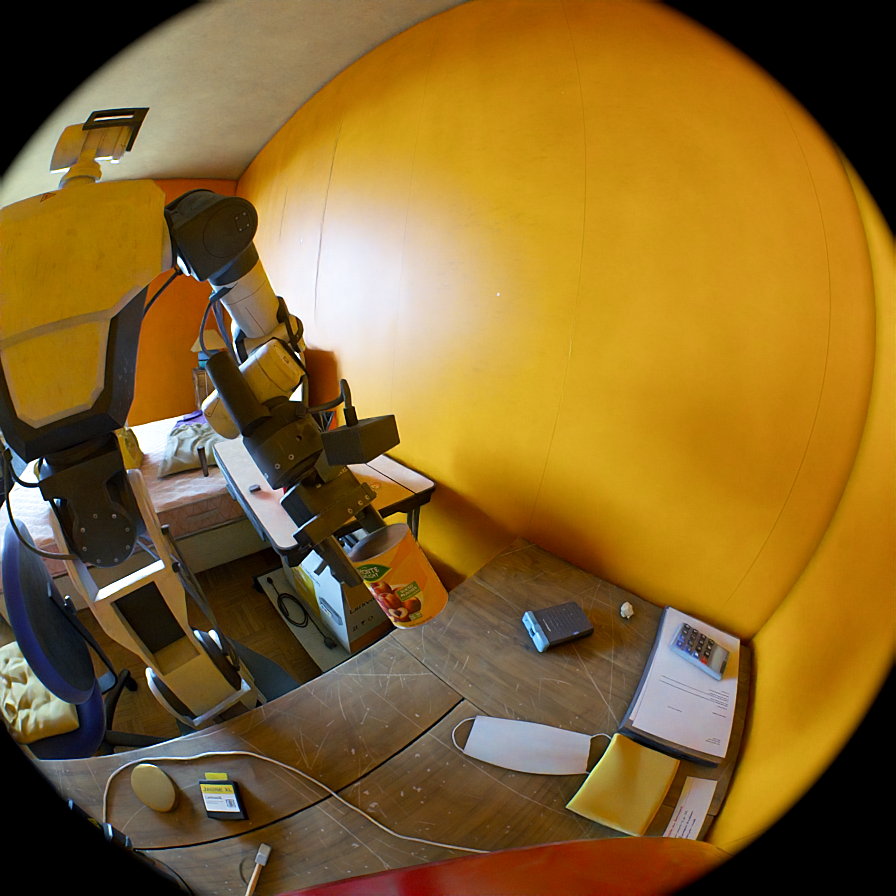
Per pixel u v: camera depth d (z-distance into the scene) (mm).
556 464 662
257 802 155
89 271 132
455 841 148
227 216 260
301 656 1003
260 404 297
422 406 903
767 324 289
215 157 1338
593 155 388
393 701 346
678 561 495
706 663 316
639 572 562
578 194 451
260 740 244
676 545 496
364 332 1009
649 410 497
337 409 1235
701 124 184
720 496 420
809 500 271
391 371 960
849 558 137
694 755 175
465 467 847
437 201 679
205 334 2148
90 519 222
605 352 530
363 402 1099
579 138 385
